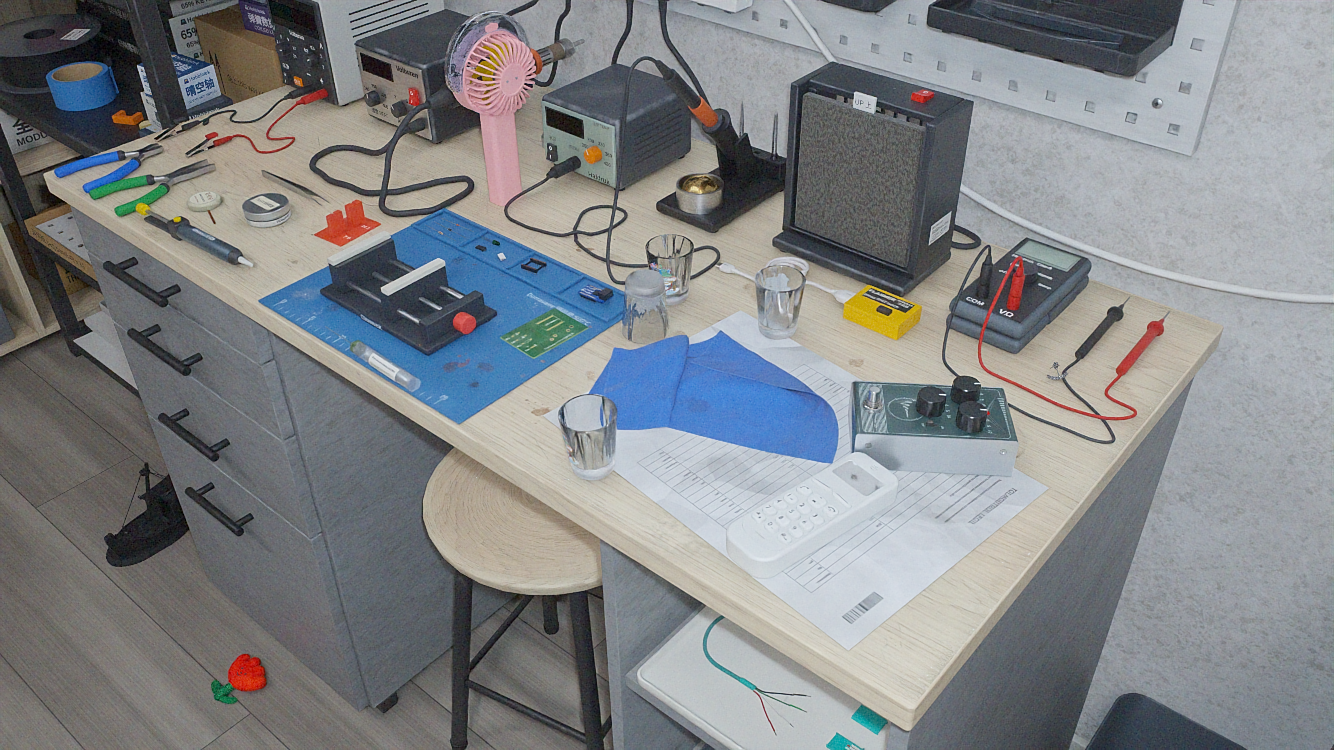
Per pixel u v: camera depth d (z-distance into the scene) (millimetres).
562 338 1094
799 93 1134
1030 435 977
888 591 836
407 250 1234
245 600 1750
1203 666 1335
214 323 1291
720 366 1042
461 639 1482
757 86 1368
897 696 762
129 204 1310
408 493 1514
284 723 1655
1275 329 1089
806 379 1043
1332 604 1186
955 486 925
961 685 887
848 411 993
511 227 1277
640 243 1245
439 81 1405
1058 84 1095
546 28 1565
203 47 1806
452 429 999
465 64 1201
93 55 2013
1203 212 1081
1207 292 1116
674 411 1006
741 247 1235
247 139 1470
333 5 1469
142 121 1856
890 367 1057
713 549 874
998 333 1072
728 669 1084
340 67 1514
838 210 1171
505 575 1274
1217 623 1293
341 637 1538
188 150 1447
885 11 1181
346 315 1134
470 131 1481
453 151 1434
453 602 1686
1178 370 1048
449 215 1295
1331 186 996
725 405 1012
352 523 1454
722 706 1050
